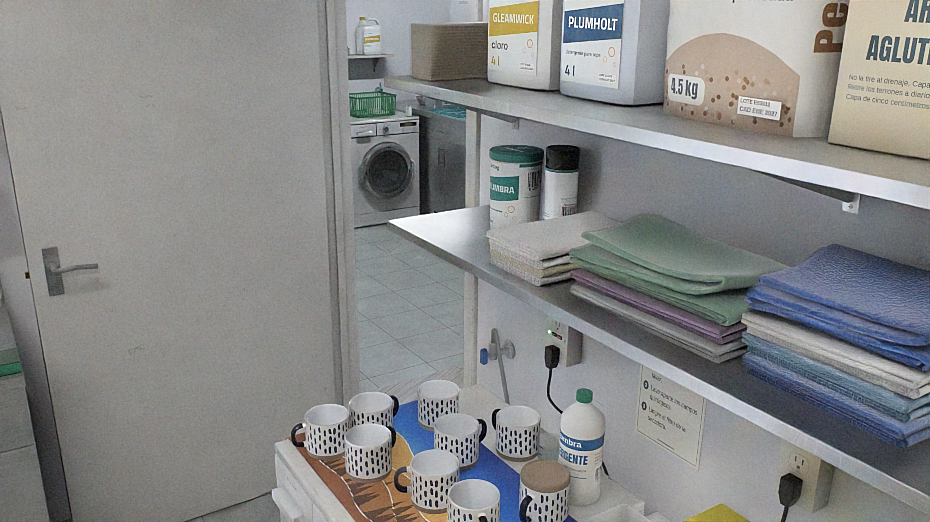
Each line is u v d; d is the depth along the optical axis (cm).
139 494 273.1
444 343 433.1
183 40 241.1
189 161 251.9
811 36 97.4
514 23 146.0
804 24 97.1
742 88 105.4
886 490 85.4
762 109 103.0
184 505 283.6
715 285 111.7
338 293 299.2
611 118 115.0
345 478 165.6
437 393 189.9
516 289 138.1
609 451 171.9
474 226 172.5
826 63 99.1
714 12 107.0
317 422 177.5
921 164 86.4
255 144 262.2
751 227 131.1
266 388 289.1
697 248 125.9
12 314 247.5
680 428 152.3
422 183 665.5
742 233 132.8
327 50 271.4
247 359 281.7
